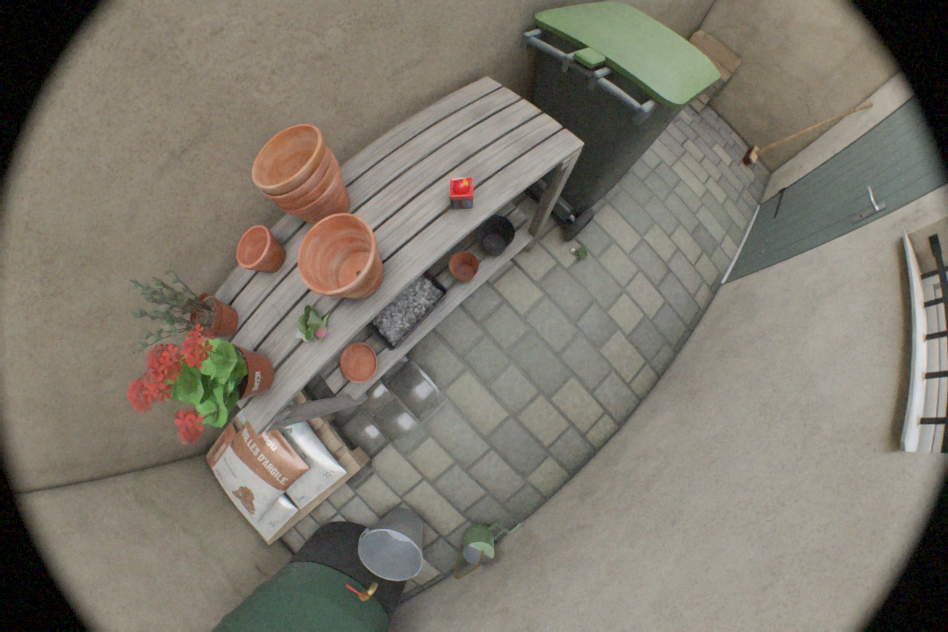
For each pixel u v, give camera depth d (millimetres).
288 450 921
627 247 1344
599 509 849
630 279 1324
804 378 463
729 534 378
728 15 776
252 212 533
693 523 494
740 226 1400
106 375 341
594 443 1199
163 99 184
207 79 226
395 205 602
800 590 130
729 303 1125
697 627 244
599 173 905
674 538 503
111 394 374
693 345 1189
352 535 1017
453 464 1185
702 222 1391
